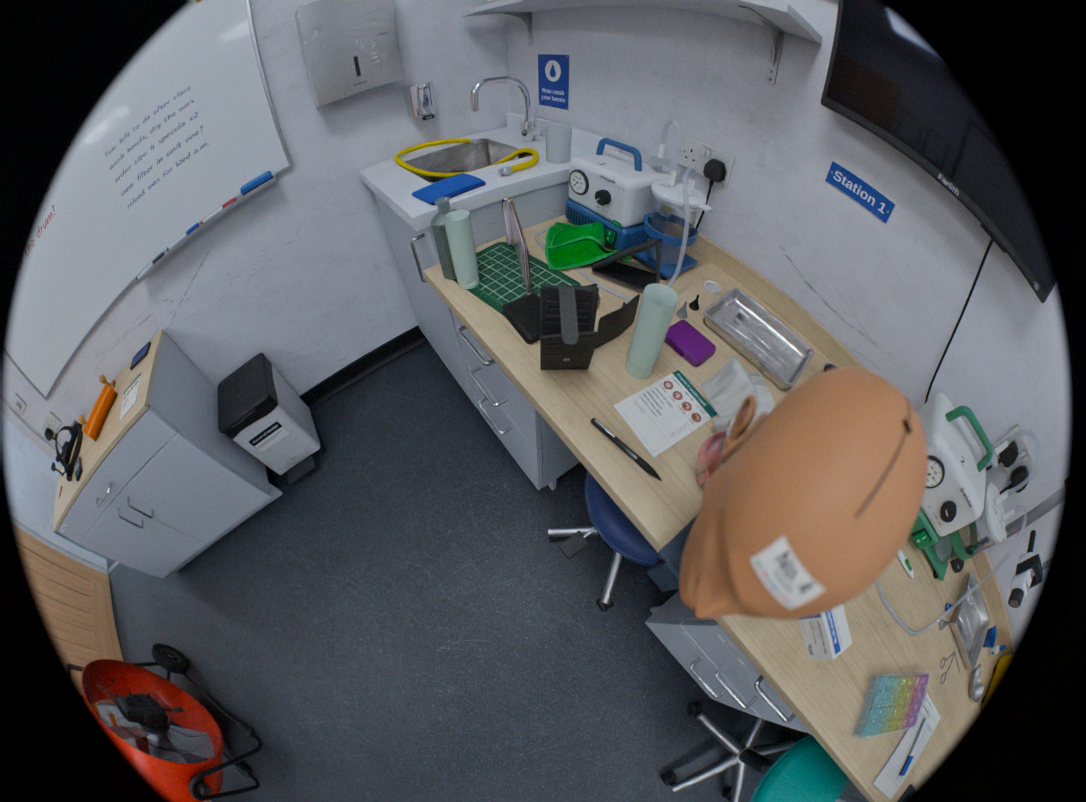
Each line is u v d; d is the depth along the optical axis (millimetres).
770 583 144
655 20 418
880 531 110
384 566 1113
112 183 273
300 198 838
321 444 1338
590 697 873
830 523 124
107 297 464
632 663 928
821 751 329
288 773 585
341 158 829
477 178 710
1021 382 161
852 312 520
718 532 202
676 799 607
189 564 1018
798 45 248
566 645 974
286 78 497
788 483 147
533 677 918
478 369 928
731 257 707
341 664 903
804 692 288
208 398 940
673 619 737
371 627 991
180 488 770
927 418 336
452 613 1033
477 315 665
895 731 173
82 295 362
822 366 594
